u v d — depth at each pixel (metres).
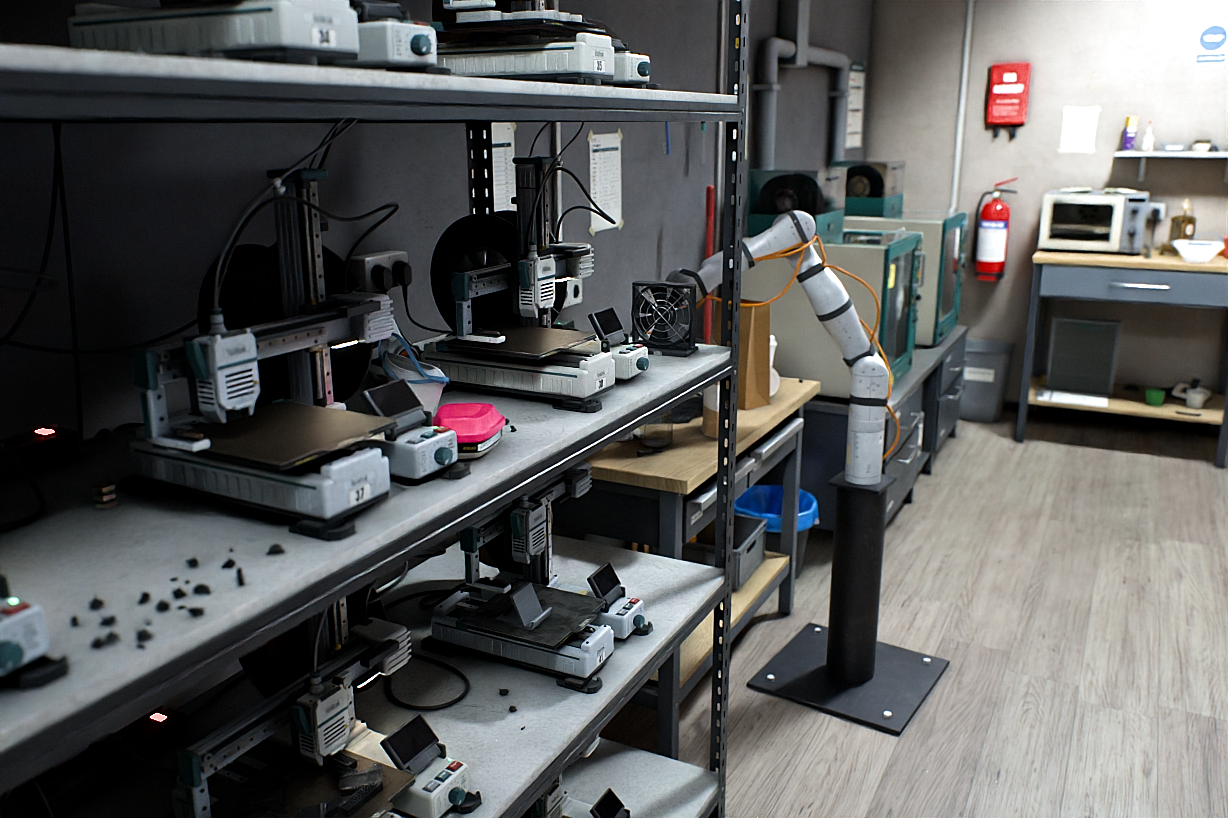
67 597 0.943
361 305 1.259
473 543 1.617
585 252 1.749
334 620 1.376
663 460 2.332
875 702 2.703
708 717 2.663
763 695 2.764
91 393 1.574
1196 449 4.839
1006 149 5.202
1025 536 3.825
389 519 1.127
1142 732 2.588
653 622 1.898
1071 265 4.648
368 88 0.985
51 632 0.877
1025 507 4.115
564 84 1.310
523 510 1.663
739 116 1.854
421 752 1.370
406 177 2.175
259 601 0.942
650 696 2.420
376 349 1.626
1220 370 4.960
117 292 1.593
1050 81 5.038
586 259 1.788
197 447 1.048
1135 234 4.670
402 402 1.259
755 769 2.447
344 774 1.287
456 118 1.113
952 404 4.759
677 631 1.894
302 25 0.961
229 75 0.841
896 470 3.738
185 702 1.811
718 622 2.166
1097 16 4.881
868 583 2.719
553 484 1.827
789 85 4.306
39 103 0.699
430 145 2.234
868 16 5.278
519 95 1.216
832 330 2.611
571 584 2.057
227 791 1.320
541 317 1.778
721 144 3.716
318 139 1.934
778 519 3.319
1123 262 4.542
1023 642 3.041
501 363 1.607
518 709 1.616
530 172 1.711
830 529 3.679
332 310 1.294
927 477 4.471
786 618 3.196
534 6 1.644
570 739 1.552
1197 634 3.084
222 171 1.744
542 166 1.699
